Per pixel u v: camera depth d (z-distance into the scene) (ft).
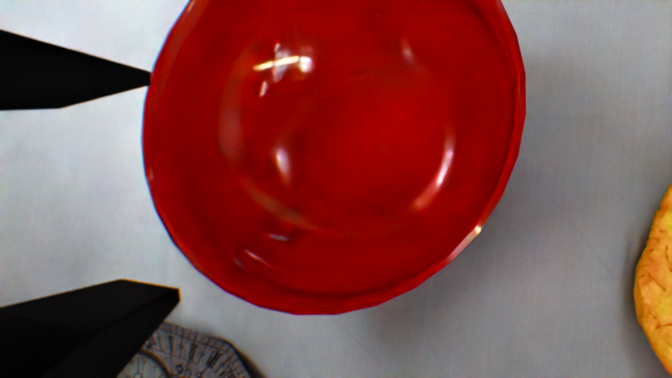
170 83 1.158
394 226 1.197
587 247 1.190
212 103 1.208
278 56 1.243
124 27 1.393
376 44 1.257
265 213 1.200
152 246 1.298
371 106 1.246
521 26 1.278
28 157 1.371
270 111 1.249
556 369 1.160
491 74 1.161
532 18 1.278
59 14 1.422
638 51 1.240
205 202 1.162
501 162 1.118
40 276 1.319
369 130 1.238
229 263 1.106
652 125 1.213
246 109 1.233
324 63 1.265
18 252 1.335
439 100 1.229
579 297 1.176
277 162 1.243
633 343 1.151
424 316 1.205
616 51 1.245
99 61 0.367
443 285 1.211
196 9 1.160
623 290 1.169
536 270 1.194
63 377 0.341
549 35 1.267
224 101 1.217
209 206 1.163
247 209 1.190
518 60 1.060
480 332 1.188
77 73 0.356
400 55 1.250
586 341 1.161
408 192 1.208
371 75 1.256
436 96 1.231
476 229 1.022
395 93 1.244
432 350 1.193
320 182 1.233
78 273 1.309
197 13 1.163
